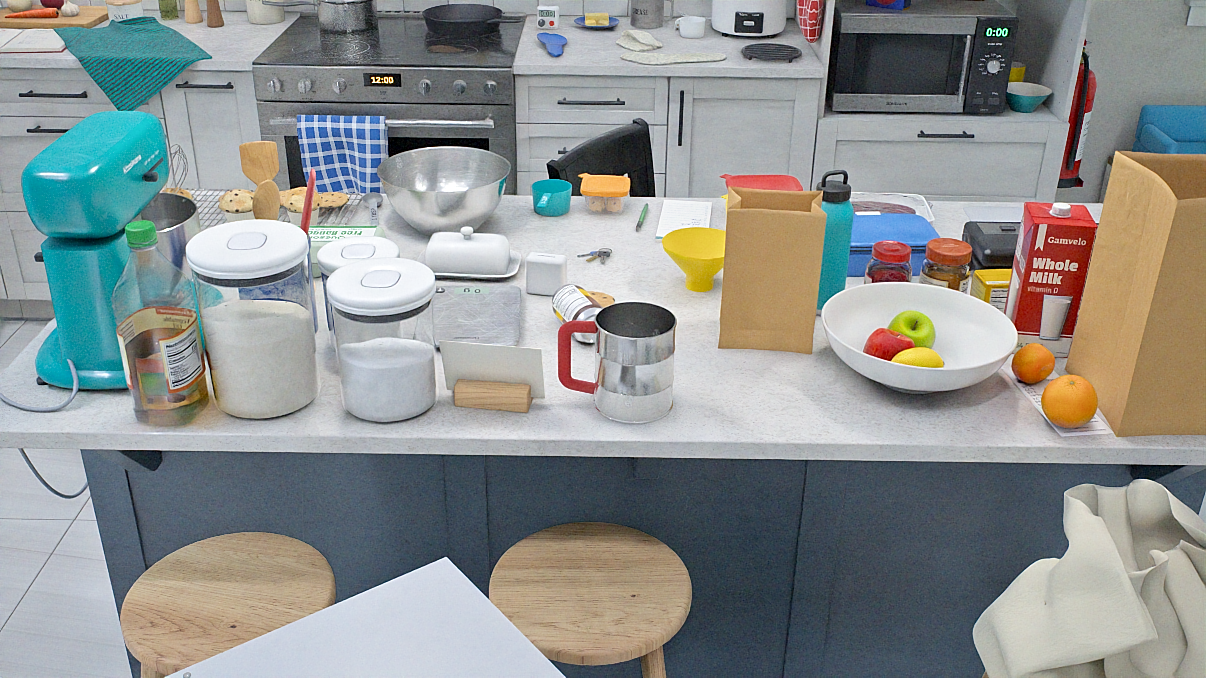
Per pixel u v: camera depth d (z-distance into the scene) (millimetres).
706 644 2215
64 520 2983
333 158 3479
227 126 3576
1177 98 4122
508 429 1682
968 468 2026
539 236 2306
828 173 1919
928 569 2127
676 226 2338
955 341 1858
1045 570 1603
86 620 2658
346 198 2396
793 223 1801
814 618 2175
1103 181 4247
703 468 2031
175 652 1652
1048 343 1879
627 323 1750
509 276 2119
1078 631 1494
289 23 3862
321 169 3479
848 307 1884
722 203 2473
